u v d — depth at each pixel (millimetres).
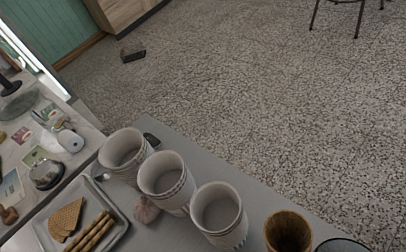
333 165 1382
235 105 1882
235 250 413
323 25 2172
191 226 460
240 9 2768
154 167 451
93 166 600
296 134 1573
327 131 1523
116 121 2174
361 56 1824
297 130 1589
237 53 2279
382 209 1184
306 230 279
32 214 606
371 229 1147
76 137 661
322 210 1256
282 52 2106
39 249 524
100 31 3306
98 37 3319
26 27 2733
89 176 612
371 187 1257
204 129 1822
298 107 1699
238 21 2622
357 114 1536
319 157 1435
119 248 474
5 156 765
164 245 453
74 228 516
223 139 1715
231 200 386
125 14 3025
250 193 467
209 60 2338
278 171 1454
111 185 574
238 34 2469
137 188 521
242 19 2624
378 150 1362
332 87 1722
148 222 470
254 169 1506
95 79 2733
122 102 2323
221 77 2133
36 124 826
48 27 2878
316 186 1338
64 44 3066
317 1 2016
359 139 1432
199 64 2344
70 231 518
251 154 1577
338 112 1584
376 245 1105
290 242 329
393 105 1504
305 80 1834
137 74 2549
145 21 3303
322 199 1289
